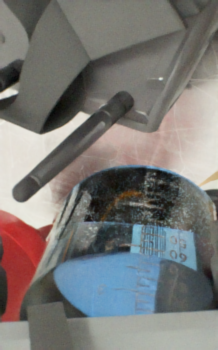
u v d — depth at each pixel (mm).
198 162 349
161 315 78
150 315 78
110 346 71
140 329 74
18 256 329
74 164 388
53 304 80
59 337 69
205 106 333
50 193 406
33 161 402
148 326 75
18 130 397
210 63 323
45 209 414
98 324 76
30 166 405
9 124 399
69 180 395
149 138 357
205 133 340
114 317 78
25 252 334
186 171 354
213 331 72
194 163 350
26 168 407
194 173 352
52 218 414
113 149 371
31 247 338
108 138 369
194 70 328
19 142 401
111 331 74
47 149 393
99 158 378
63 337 69
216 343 70
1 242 126
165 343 71
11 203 425
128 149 366
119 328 74
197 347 70
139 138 360
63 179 397
